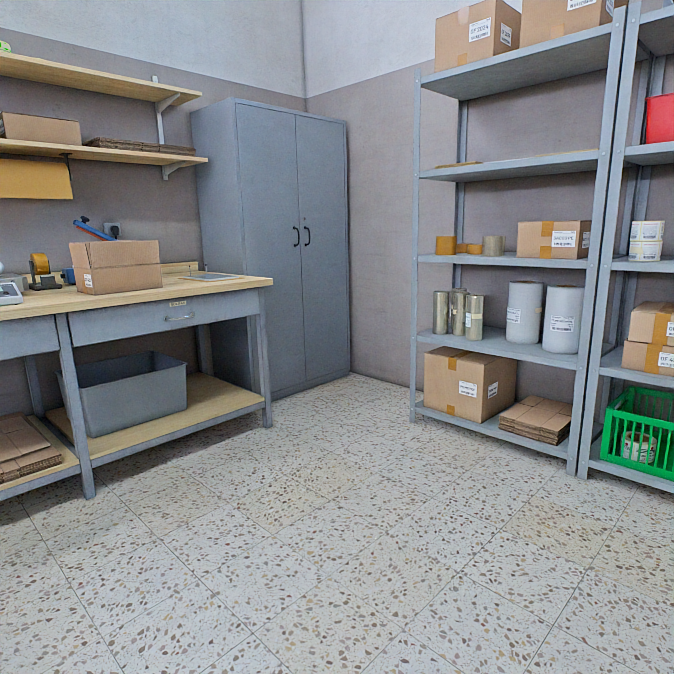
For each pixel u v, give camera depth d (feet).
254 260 8.996
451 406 8.134
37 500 6.442
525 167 6.530
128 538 5.601
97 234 7.835
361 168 10.314
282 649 4.080
